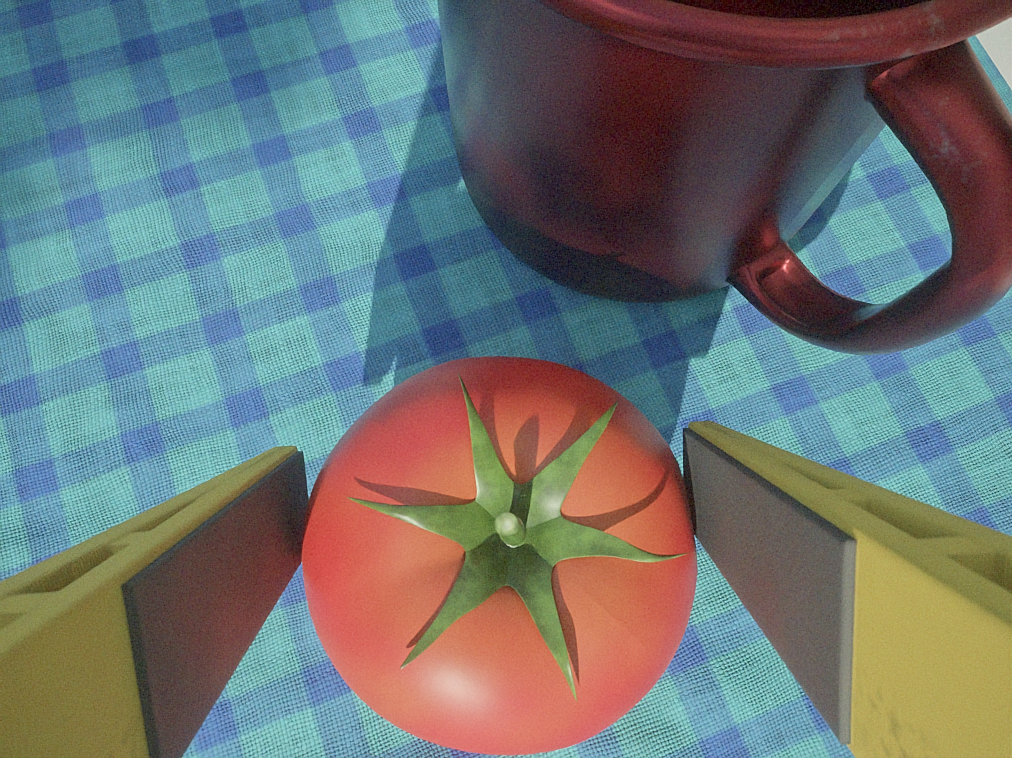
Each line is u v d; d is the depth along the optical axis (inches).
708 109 3.38
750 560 3.31
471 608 3.45
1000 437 5.60
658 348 5.76
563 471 3.66
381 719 5.00
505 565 3.66
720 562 3.79
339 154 6.20
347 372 5.67
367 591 3.56
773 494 2.98
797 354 5.76
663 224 4.43
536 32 3.36
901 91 3.29
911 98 3.29
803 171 4.05
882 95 3.35
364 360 5.70
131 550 2.57
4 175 6.11
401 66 6.45
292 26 6.55
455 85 4.63
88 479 5.42
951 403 5.67
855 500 2.71
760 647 5.16
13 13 6.55
